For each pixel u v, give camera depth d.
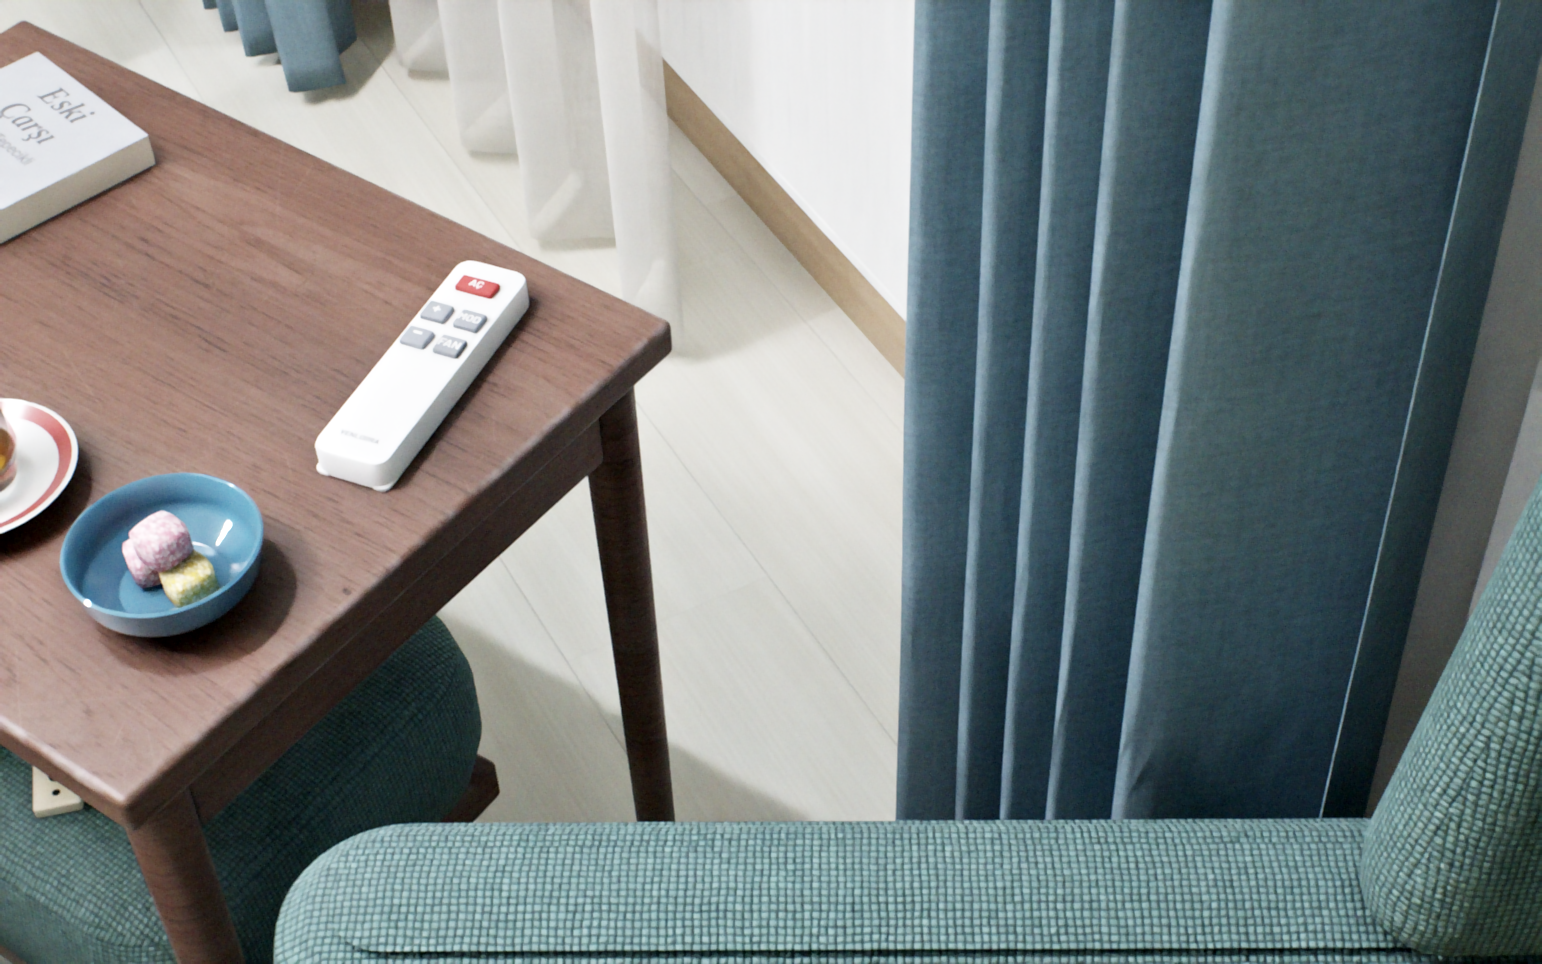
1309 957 0.946
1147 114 0.898
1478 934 0.915
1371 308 0.919
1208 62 0.820
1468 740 0.855
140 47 2.539
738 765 1.803
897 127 1.740
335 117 2.436
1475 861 0.884
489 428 1.232
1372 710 1.054
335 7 2.447
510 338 1.284
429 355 1.246
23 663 1.119
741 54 1.963
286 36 2.384
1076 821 1.013
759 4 1.893
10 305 1.314
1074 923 0.953
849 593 1.931
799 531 1.984
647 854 0.984
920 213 1.124
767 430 2.076
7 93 1.427
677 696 1.854
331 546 1.171
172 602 1.132
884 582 1.939
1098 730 1.169
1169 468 0.960
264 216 1.368
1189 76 0.891
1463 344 0.909
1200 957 0.947
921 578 1.317
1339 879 0.964
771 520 1.995
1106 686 1.146
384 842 0.998
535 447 1.227
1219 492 0.974
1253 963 0.945
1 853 1.326
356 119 2.433
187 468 1.215
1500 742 0.844
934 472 1.255
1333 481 0.985
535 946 0.952
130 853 1.315
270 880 1.323
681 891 0.966
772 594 1.932
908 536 1.294
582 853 0.985
